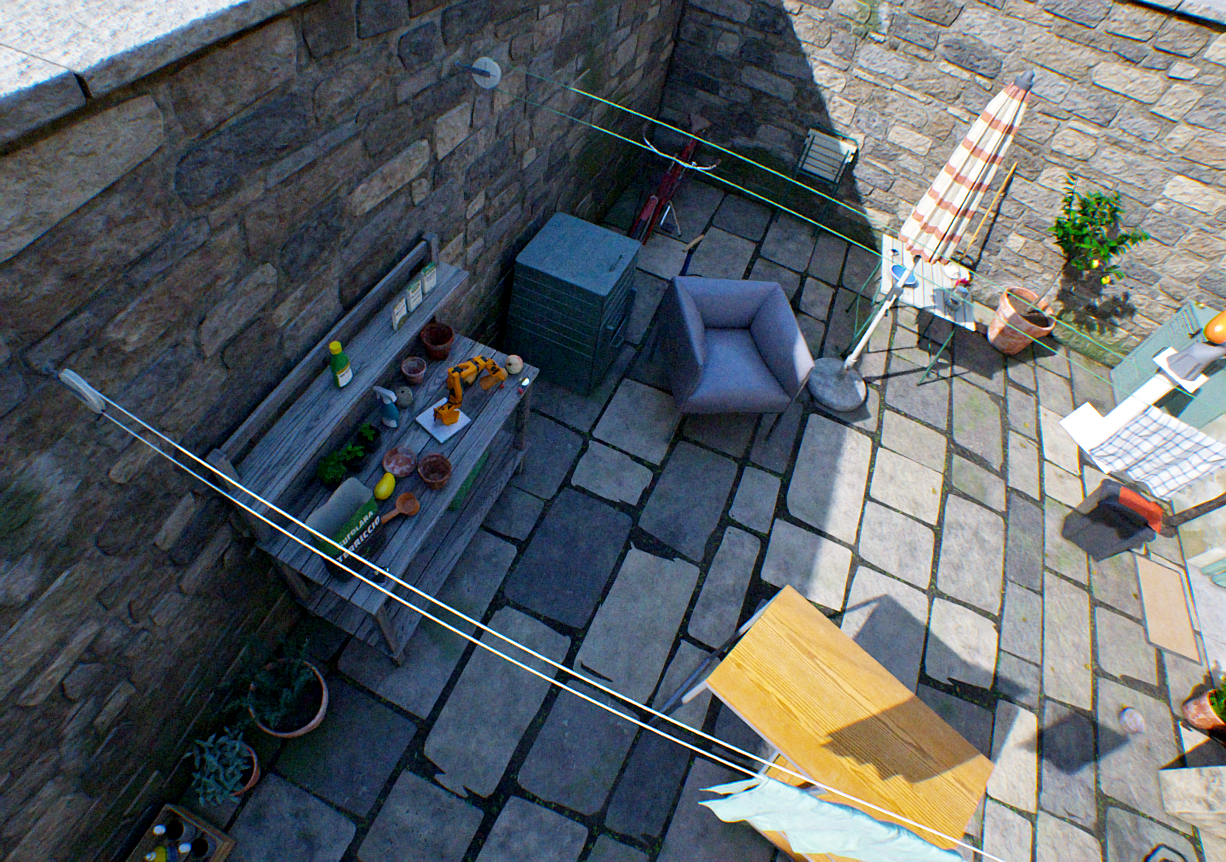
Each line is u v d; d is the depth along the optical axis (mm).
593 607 3173
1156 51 3378
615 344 3999
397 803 2506
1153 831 2733
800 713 2012
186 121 1267
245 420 1916
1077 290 4675
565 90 3246
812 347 4502
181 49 1134
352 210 2036
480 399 2783
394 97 1954
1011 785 2808
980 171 2767
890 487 3853
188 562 1930
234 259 1616
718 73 4802
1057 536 3794
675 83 5021
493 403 2779
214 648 2271
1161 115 3577
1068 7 3413
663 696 2945
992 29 3691
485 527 3356
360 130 1883
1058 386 4707
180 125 1263
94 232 1170
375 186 2082
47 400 1215
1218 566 3661
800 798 1043
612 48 3588
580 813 2585
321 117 1681
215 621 2216
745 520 3584
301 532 2308
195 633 2116
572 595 3196
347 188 1964
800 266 5059
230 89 1335
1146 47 3386
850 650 2165
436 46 2028
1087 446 4324
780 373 3555
